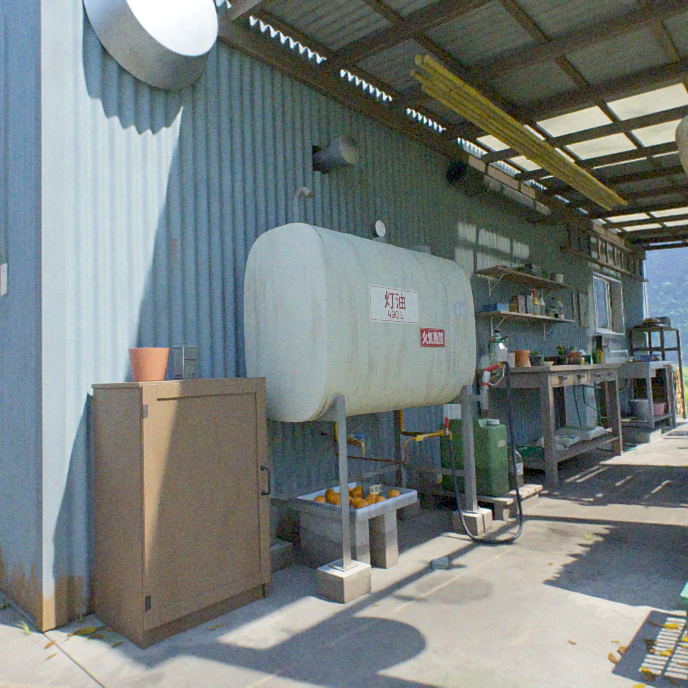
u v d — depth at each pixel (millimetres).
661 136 3815
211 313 2260
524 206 4325
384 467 3025
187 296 2185
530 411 4532
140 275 2042
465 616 1709
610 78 3030
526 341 4570
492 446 2852
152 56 1995
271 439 2252
